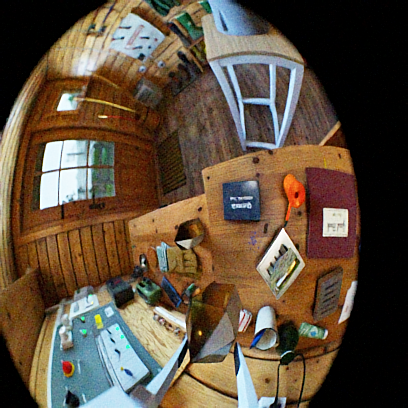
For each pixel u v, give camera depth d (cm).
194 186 126.5
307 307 10.4
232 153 88.5
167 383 5.3
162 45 52.8
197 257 43.2
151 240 64.7
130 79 94.7
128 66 71.9
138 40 36.0
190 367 27.1
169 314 47.2
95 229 97.6
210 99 87.1
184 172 132.9
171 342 37.7
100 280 99.6
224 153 94.3
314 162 7.0
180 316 53.2
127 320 51.7
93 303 52.8
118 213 118.0
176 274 53.8
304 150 8.7
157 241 60.7
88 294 69.9
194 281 46.5
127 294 68.8
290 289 15.7
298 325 11.8
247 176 22.2
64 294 64.5
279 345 13.1
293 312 14.1
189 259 44.2
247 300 25.5
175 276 54.5
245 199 22.4
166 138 142.6
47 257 53.8
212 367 24.9
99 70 54.9
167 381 5.3
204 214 39.1
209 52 14.4
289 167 13.4
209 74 75.1
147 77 100.8
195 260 42.4
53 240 60.5
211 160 105.9
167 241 55.0
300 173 11.3
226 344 8.0
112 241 112.5
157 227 59.0
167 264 53.7
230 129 83.3
